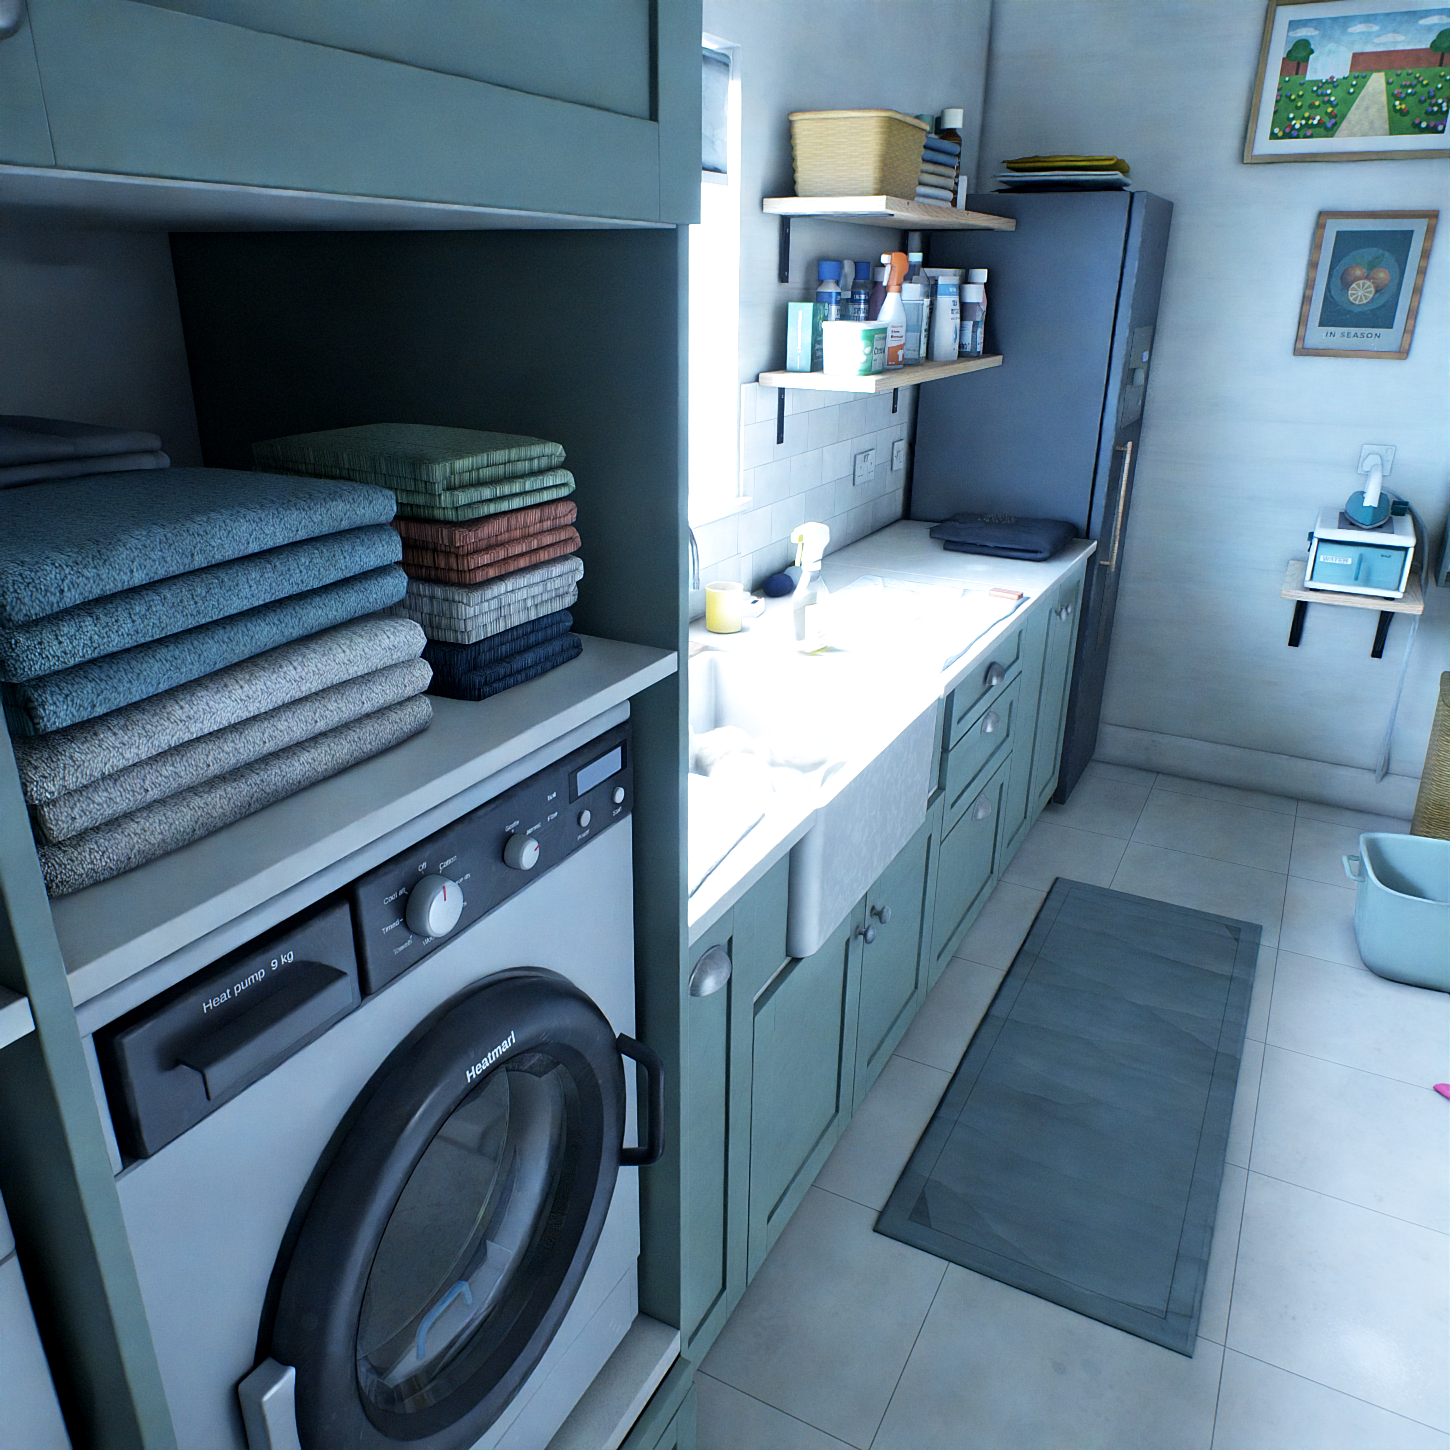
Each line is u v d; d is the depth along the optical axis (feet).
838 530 10.368
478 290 3.536
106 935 2.035
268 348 4.030
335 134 2.007
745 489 8.551
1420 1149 7.494
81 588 2.008
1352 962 9.553
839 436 9.983
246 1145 2.560
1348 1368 5.973
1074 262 10.365
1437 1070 8.251
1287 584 10.919
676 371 3.305
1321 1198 7.082
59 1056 1.926
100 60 1.624
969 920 9.277
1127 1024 8.680
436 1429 3.242
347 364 3.882
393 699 2.781
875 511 11.140
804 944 5.739
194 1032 2.354
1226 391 11.678
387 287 3.698
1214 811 12.250
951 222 9.073
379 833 2.539
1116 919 10.107
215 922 2.177
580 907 3.668
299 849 2.346
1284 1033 8.637
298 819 2.475
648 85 2.851
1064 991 9.073
